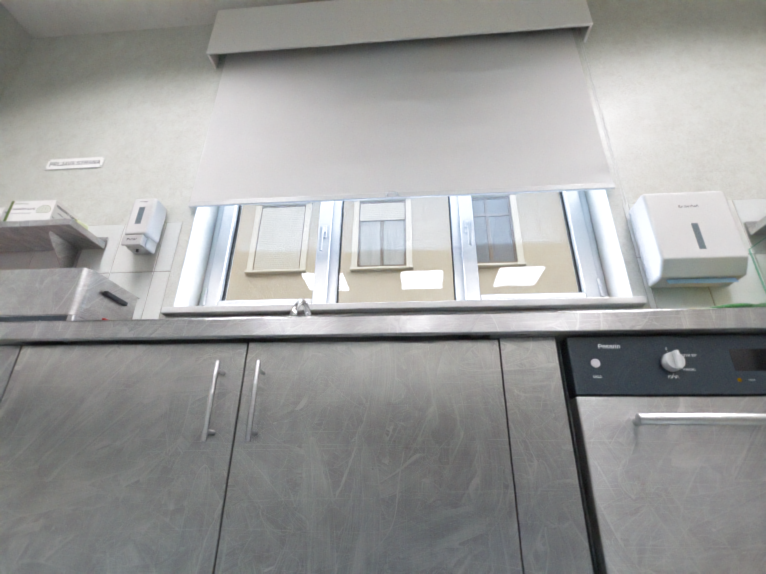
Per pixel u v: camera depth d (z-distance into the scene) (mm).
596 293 1734
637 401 834
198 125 2134
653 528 745
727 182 1722
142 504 848
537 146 1861
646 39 2103
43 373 988
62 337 978
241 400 919
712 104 1896
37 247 1844
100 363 985
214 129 2086
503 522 779
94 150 2126
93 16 2446
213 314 1670
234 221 2077
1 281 1354
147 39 2469
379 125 1999
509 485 804
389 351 935
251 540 804
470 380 892
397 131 1973
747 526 734
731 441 790
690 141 1822
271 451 869
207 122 2137
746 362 842
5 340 998
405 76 2125
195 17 2443
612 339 886
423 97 2051
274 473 850
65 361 995
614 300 1521
